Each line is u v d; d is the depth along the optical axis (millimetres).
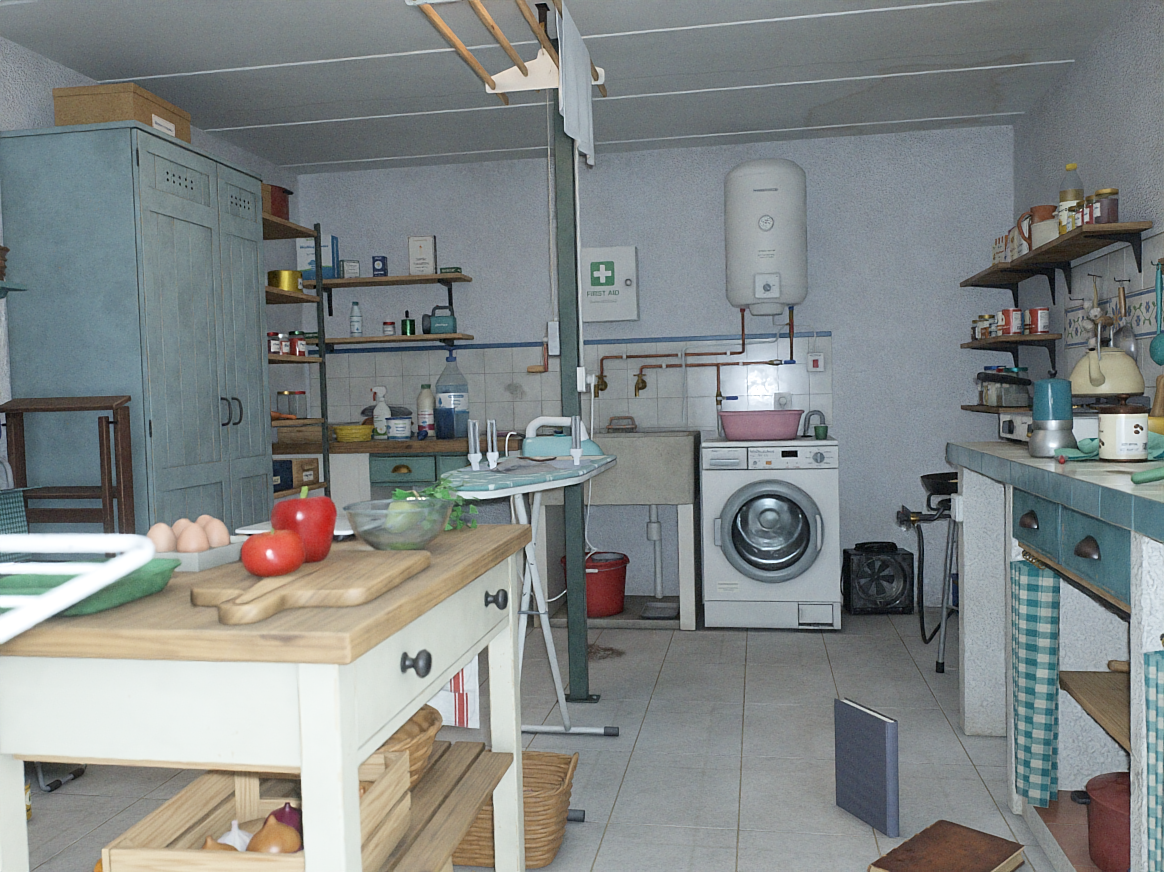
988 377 2768
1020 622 2346
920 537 3341
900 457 4853
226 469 3602
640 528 5102
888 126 4630
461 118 4336
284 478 4281
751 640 4295
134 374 3161
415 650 1249
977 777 2736
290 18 3155
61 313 3196
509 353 5166
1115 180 3364
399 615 1120
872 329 4845
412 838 1412
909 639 4242
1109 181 3420
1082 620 2439
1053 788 2342
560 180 3416
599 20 3237
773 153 4885
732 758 2925
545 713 3383
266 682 1037
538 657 4108
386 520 1698
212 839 1245
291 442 4799
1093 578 1863
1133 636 1661
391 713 1165
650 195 5004
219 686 1047
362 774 1443
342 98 4003
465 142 4747
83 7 3007
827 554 4379
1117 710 2143
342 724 1024
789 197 4514
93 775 2923
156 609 1122
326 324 5352
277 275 4434
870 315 4843
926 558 4857
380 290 5288
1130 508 1583
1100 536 1815
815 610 4402
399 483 4699
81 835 2516
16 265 3217
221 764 1074
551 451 3300
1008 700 2516
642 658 4050
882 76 3887
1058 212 3629
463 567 1366
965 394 4783
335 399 5352
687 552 4490
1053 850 2216
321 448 4717
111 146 3134
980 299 4749
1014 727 2447
